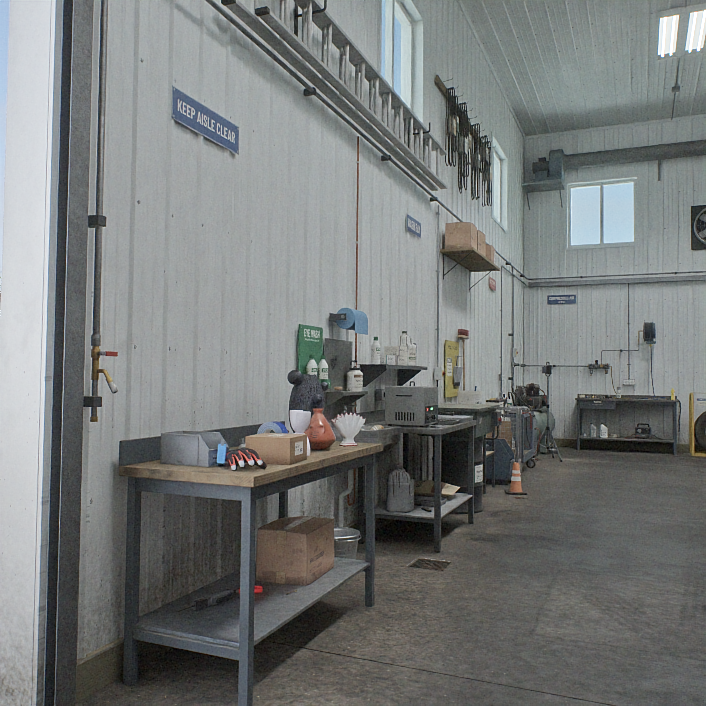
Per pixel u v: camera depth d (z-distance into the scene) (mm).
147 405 2949
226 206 3491
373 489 3660
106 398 2722
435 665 2909
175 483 2645
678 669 2896
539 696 2637
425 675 2811
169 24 3097
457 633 3274
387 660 2955
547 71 9949
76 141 2446
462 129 7783
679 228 11553
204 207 3342
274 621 2755
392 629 3316
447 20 7601
